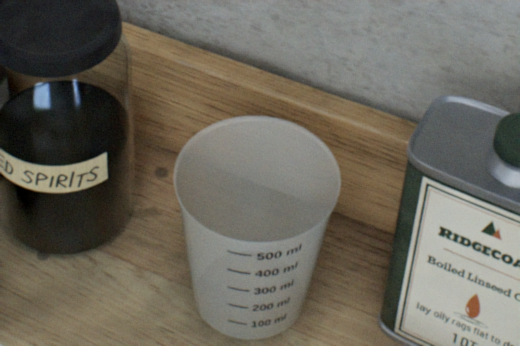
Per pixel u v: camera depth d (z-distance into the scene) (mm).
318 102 873
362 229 912
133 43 907
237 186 862
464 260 770
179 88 912
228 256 776
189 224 784
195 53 902
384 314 842
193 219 770
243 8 890
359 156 877
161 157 953
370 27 852
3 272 873
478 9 807
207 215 863
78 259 883
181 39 933
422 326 824
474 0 804
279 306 862
